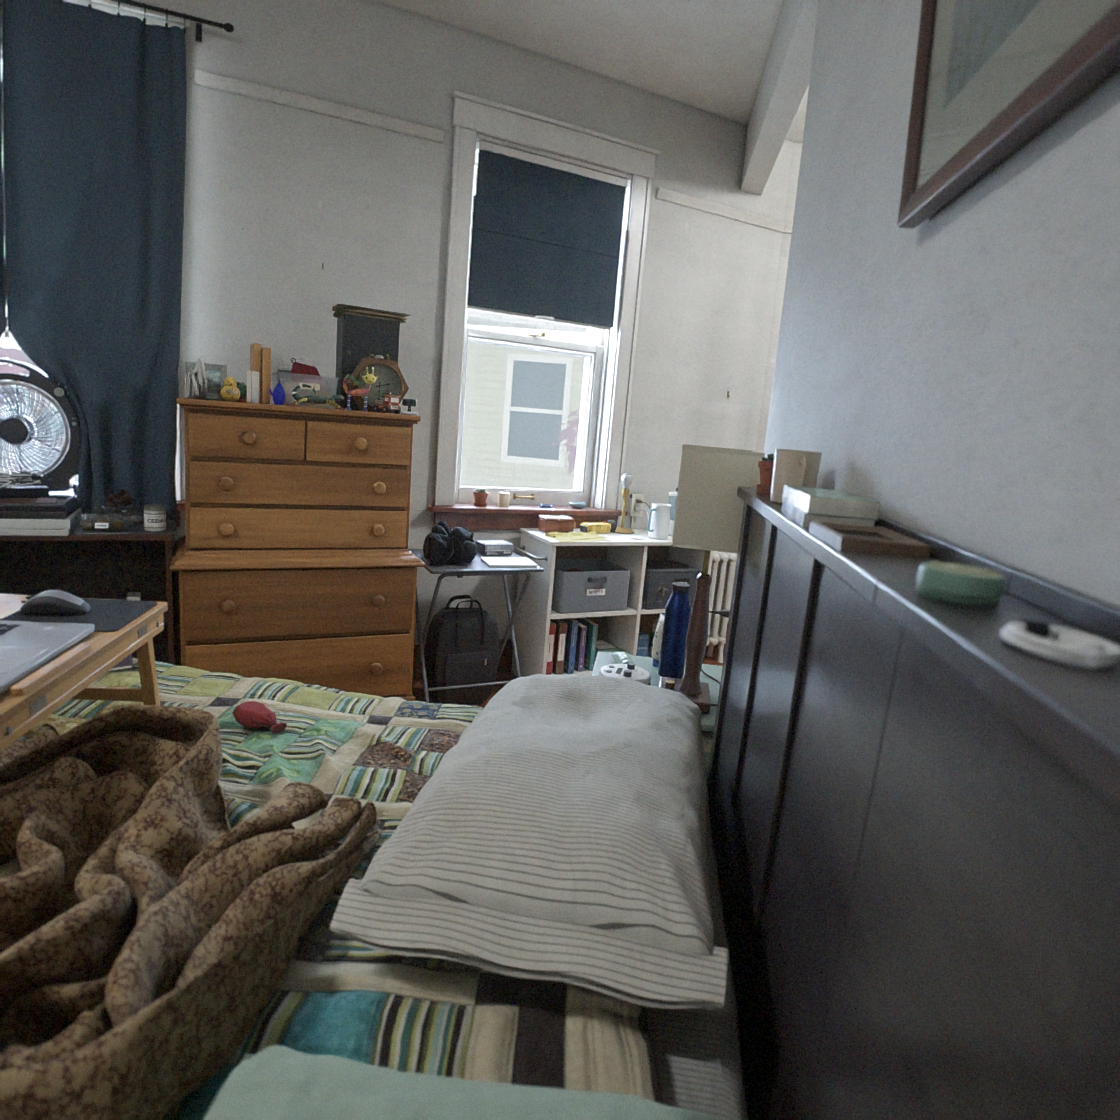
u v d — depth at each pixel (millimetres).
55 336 2481
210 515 2406
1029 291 586
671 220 3567
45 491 2449
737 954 1092
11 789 1025
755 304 3905
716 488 1574
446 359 3182
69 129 2383
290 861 923
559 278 3381
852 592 711
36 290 2445
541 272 3334
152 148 2499
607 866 822
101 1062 530
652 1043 754
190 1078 624
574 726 1208
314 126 2772
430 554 2903
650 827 889
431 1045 729
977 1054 373
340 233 2901
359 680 2703
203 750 1060
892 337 947
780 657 1031
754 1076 878
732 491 1569
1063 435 516
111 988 619
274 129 2713
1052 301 548
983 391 658
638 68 3155
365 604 2653
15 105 2302
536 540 3362
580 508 3668
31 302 2446
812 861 743
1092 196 502
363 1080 547
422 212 3027
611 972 754
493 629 3122
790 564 1032
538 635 3356
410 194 2990
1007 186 641
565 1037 760
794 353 1673
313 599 2563
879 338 1006
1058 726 298
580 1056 732
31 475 2403
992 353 646
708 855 1174
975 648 384
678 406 3818
